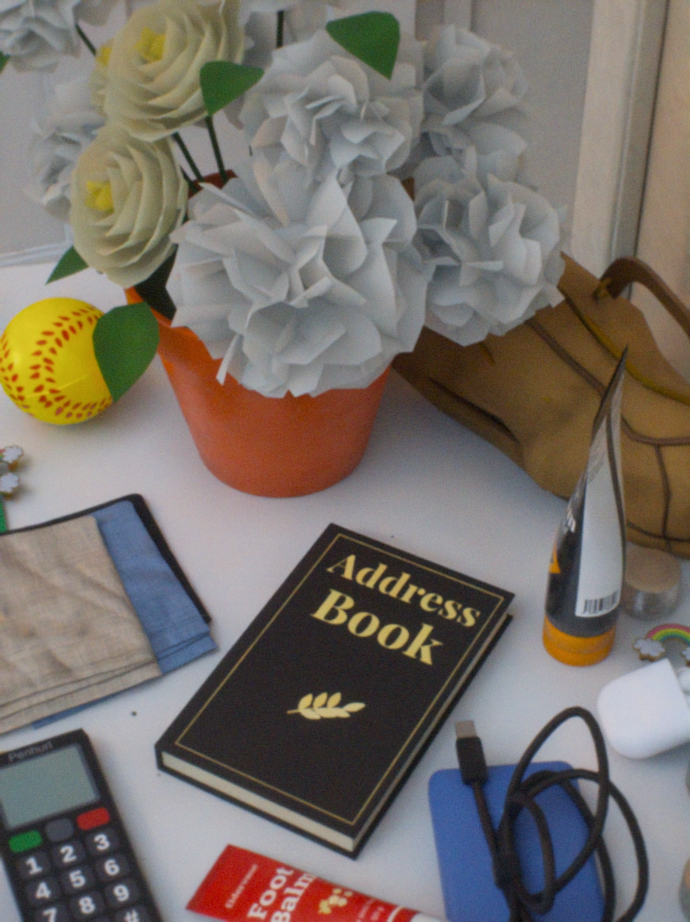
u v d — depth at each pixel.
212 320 0.777
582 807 0.761
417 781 0.796
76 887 0.739
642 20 1.139
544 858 0.682
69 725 0.821
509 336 0.905
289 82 0.753
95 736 0.816
